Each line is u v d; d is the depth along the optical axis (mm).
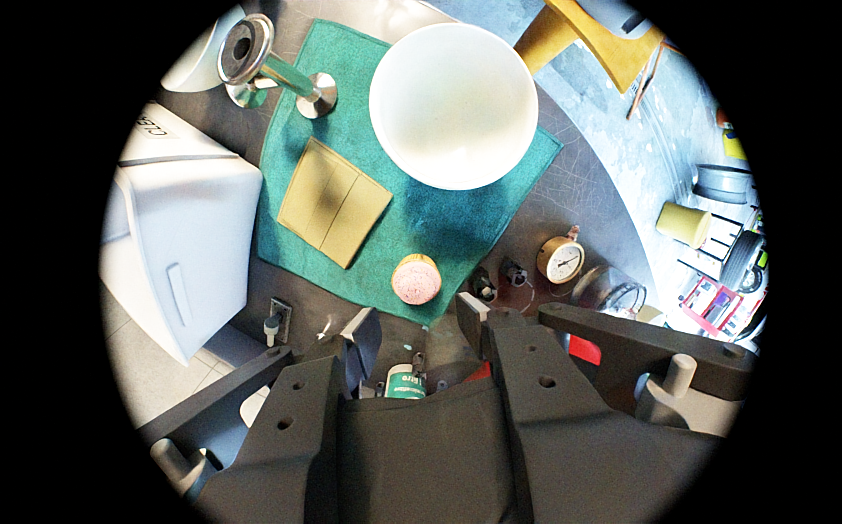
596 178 176
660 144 773
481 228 209
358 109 140
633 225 207
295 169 161
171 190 62
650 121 666
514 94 100
